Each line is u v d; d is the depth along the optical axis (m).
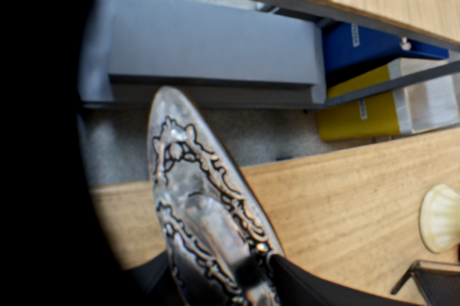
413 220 0.307
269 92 0.946
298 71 0.946
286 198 0.198
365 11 0.362
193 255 0.051
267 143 1.052
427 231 0.308
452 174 0.385
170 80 0.614
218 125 0.898
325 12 0.345
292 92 1.025
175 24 0.606
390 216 0.281
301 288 0.062
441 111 1.271
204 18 0.685
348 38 1.149
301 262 0.193
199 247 0.053
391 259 0.268
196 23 0.663
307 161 0.221
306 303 0.059
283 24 0.920
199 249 0.053
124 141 0.589
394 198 0.291
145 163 0.641
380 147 0.290
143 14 0.521
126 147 0.592
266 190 0.187
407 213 0.302
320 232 0.214
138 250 0.099
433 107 1.289
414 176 0.323
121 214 0.097
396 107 0.999
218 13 0.724
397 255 0.276
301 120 1.203
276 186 0.194
